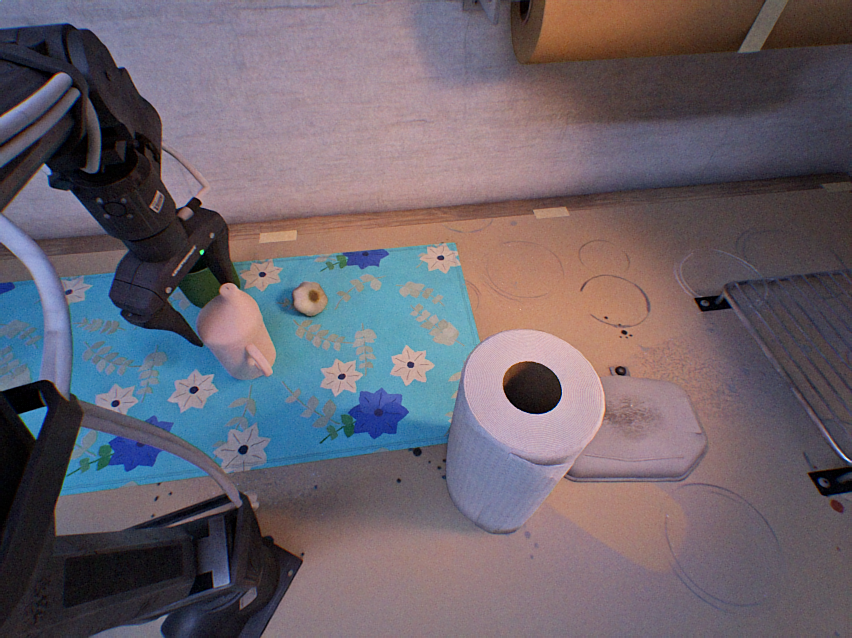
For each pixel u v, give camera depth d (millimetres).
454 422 349
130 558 216
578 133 713
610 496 490
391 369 583
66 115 252
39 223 710
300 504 483
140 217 353
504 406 303
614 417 518
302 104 616
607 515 479
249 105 608
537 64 617
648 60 634
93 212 343
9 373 576
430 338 613
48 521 140
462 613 425
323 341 609
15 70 234
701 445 504
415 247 720
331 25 545
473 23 565
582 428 294
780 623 423
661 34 473
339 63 581
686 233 745
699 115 718
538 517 477
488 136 695
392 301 652
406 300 654
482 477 343
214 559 292
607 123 706
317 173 706
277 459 511
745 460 516
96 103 279
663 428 511
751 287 675
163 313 421
